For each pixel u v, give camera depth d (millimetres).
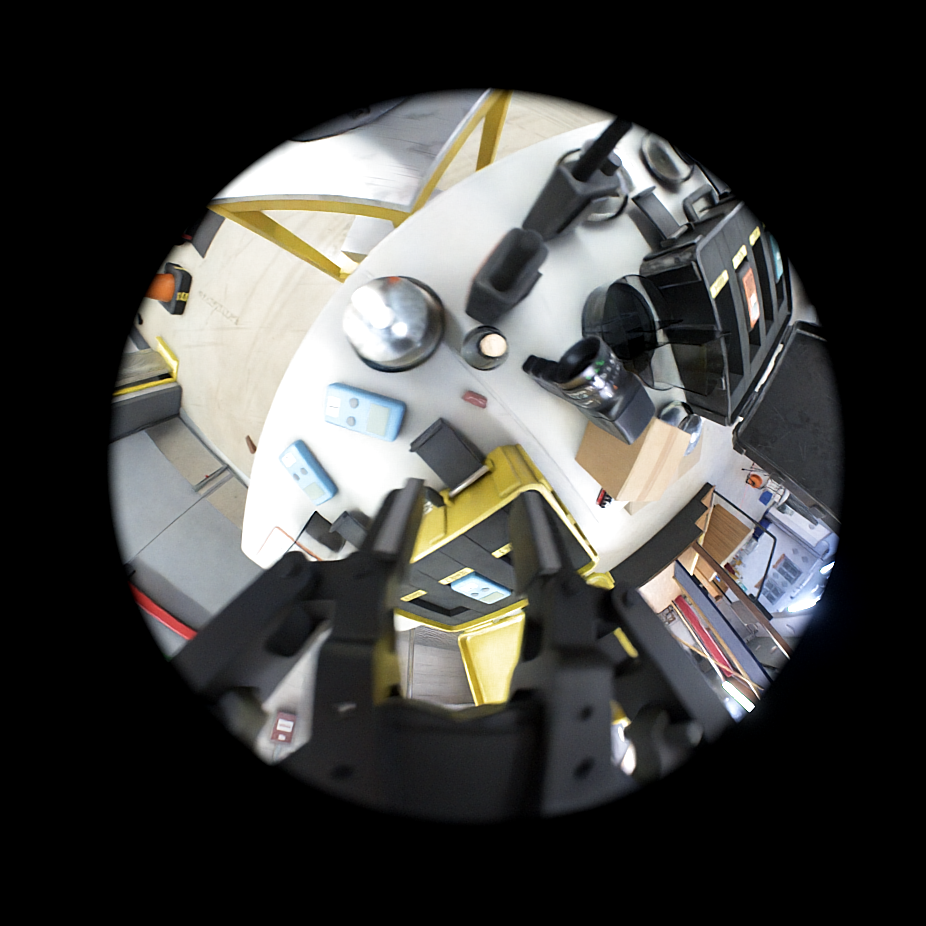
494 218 139
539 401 249
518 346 215
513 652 297
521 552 68
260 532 298
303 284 574
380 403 205
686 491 1618
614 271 171
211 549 560
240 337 590
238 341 596
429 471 276
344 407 200
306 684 441
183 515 484
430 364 215
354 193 108
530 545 61
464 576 266
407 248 148
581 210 88
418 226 136
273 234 172
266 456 230
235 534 741
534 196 123
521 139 310
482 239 152
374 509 296
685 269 106
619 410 110
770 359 142
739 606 1108
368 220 332
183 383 555
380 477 272
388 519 58
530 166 100
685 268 105
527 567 60
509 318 199
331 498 278
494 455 250
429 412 240
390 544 50
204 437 756
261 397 771
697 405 246
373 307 126
